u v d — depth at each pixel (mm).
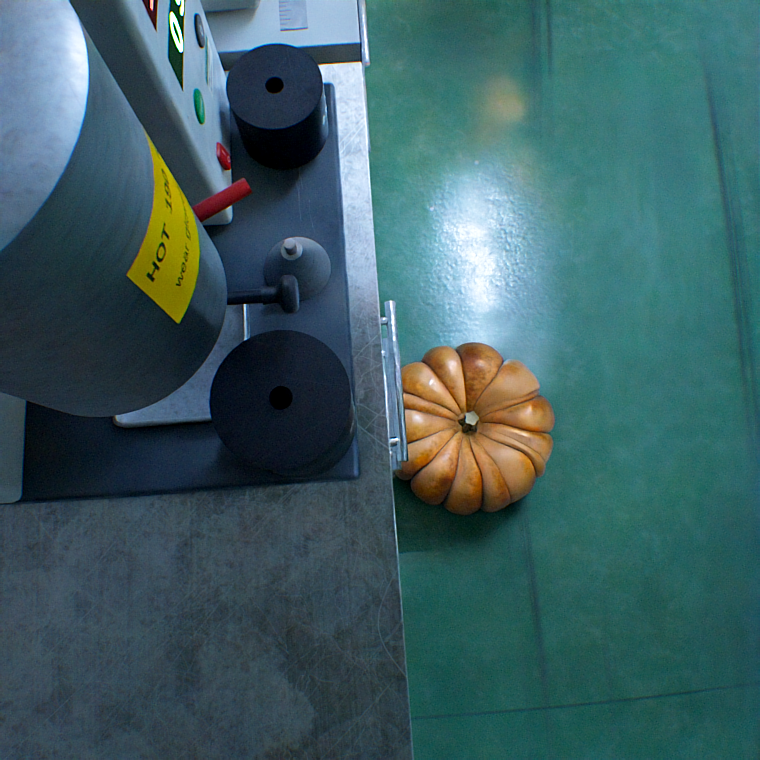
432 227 1509
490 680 1286
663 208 1511
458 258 1491
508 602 1319
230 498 490
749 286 1465
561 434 1395
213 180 447
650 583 1323
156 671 463
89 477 466
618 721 1264
